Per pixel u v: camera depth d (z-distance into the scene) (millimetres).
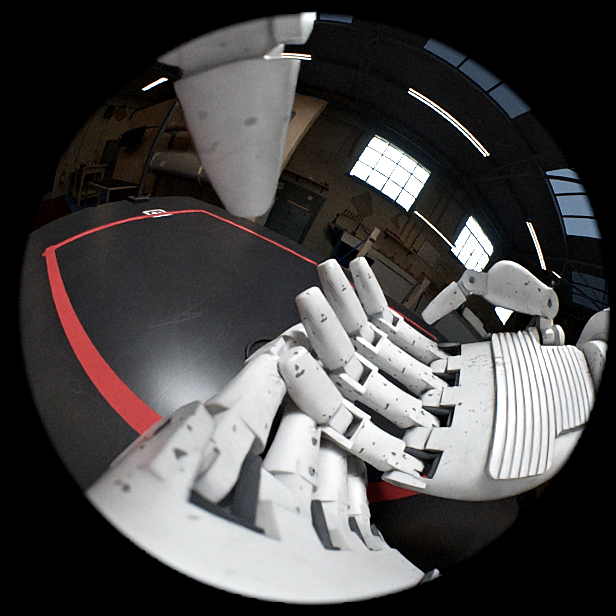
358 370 65
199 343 117
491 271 55
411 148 2238
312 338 60
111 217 141
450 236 3036
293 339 64
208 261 212
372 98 1579
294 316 214
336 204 3169
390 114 1853
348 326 75
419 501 65
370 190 2924
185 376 91
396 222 3154
